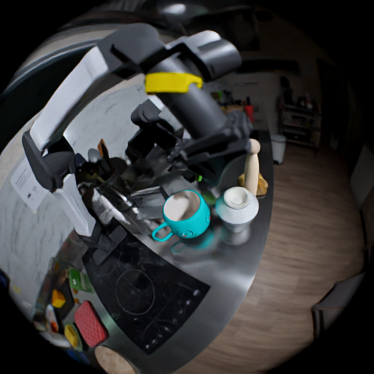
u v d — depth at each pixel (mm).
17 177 133
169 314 170
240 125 102
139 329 135
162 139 321
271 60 1532
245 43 681
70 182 179
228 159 142
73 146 359
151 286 239
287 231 815
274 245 797
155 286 237
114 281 264
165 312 176
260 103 1539
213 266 244
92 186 479
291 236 759
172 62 75
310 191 922
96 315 158
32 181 210
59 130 100
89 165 310
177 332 128
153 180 618
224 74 93
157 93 104
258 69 3043
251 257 224
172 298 204
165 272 263
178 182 533
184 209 364
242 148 107
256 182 263
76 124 338
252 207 224
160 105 280
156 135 318
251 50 752
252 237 259
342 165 700
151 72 81
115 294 227
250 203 226
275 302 419
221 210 253
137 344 91
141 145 297
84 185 348
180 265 272
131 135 598
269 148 493
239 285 186
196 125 122
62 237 348
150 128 310
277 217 969
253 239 254
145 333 126
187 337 113
